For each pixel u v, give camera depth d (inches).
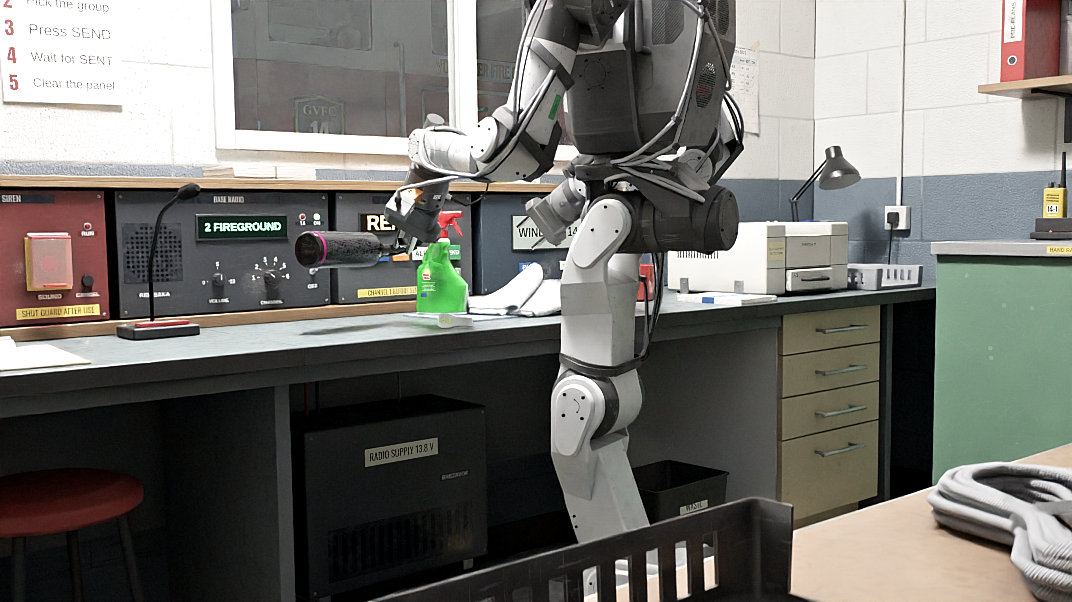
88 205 81.34
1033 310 114.11
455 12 118.36
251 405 78.74
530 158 72.20
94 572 92.36
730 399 116.78
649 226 76.35
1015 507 29.48
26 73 86.43
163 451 93.35
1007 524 29.36
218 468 84.22
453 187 102.43
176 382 69.44
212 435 84.73
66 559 90.78
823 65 152.24
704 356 119.30
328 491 93.16
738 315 103.01
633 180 76.42
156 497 93.41
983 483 33.07
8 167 86.11
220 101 96.58
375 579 96.79
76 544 80.12
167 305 85.68
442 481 100.95
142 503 92.65
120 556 93.68
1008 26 120.90
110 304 84.98
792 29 149.70
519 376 118.97
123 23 91.24
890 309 122.78
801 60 151.41
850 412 119.51
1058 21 125.69
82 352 71.75
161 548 96.00
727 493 117.97
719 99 78.64
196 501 88.19
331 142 103.99
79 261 81.15
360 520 95.41
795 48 150.38
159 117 93.68
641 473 112.73
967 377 120.35
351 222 95.97
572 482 80.88
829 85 151.68
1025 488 33.48
